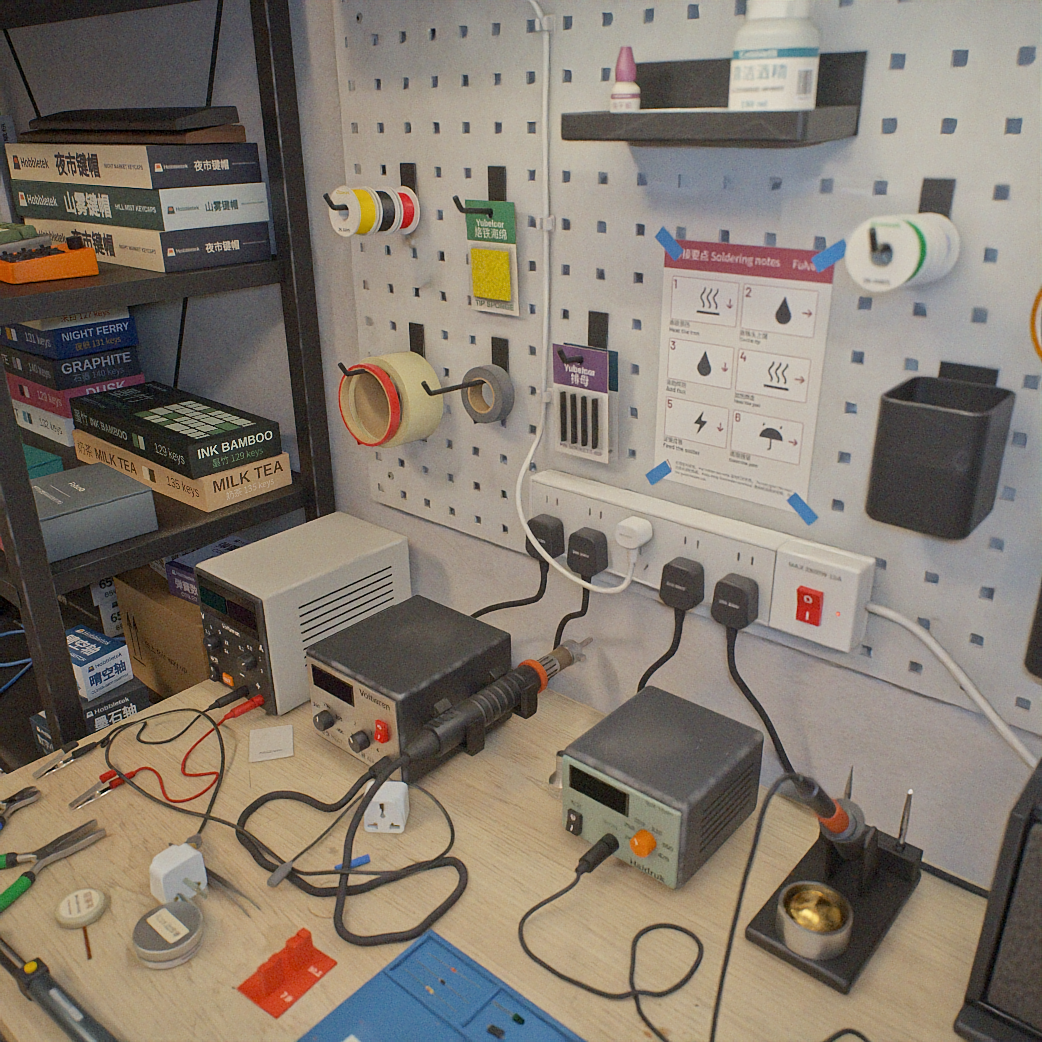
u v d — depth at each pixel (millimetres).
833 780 870
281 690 1002
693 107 733
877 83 645
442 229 949
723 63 706
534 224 898
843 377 724
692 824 756
